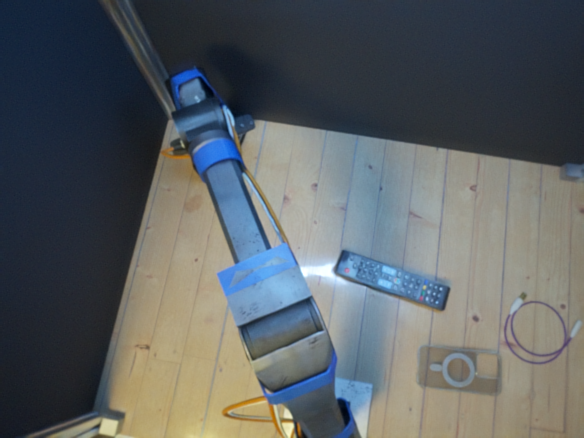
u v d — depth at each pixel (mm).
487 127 800
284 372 437
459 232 866
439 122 812
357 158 904
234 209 484
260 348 431
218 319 829
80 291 682
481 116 769
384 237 864
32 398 599
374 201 882
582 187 887
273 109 871
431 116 797
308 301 448
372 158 904
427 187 889
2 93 457
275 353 432
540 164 899
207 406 792
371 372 804
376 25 598
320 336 436
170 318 830
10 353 538
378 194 886
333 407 486
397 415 786
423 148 909
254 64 735
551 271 846
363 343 817
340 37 634
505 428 780
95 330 753
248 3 599
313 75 737
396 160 903
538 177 892
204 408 791
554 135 787
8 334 529
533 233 865
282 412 789
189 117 526
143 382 802
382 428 781
